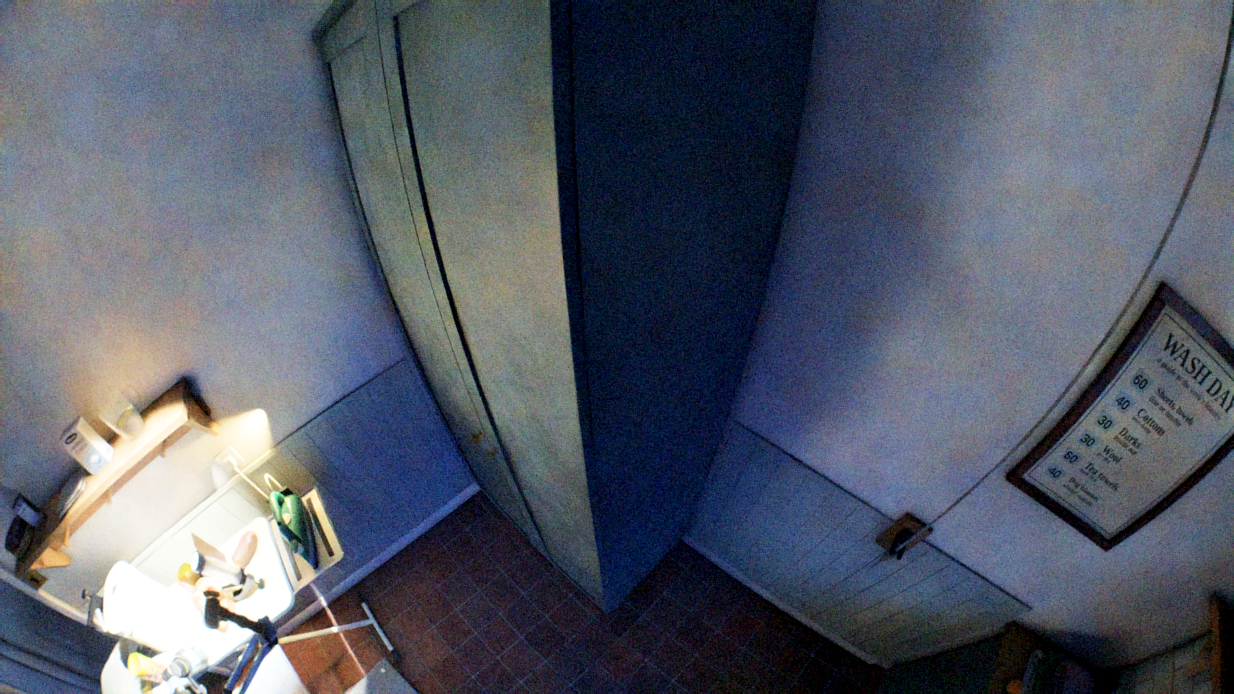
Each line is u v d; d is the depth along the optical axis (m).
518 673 1.335
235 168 0.598
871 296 0.680
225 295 0.713
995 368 0.535
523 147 0.306
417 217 0.573
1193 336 0.178
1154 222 0.201
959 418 0.635
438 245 0.584
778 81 0.468
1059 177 0.313
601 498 0.705
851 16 0.415
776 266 0.807
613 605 1.472
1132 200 0.222
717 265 0.598
